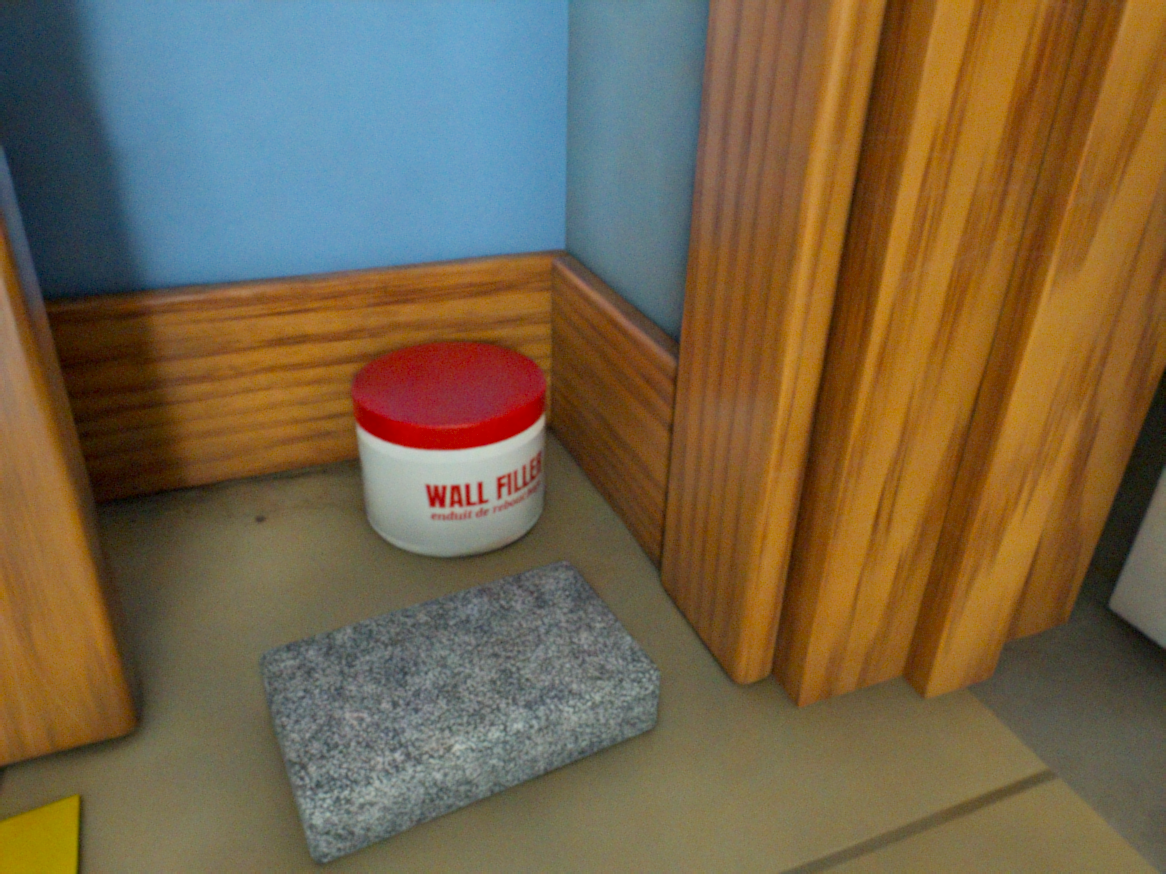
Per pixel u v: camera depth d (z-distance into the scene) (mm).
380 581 347
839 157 215
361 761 239
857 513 258
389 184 381
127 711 270
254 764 269
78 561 249
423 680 266
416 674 268
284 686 262
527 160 399
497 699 260
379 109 365
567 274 395
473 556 362
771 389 248
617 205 361
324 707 256
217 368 378
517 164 398
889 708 295
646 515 356
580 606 297
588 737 269
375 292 389
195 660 307
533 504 372
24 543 242
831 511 257
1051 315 232
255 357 382
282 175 363
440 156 384
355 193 377
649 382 332
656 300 342
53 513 242
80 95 325
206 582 344
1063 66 210
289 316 379
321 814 230
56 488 240
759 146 234
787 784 267
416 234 396
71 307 346
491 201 401
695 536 309
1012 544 274
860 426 242
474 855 244
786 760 275
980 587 279
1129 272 236
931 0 192
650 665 273
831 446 252
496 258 407
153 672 302
